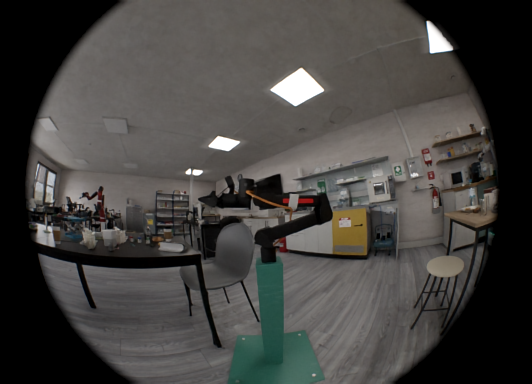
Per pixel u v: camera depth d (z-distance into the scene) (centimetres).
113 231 41.9
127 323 40.1
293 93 180.5
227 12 56.7
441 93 69.2
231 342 57.2
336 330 57.8
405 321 31.8
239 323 80.7
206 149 359.1
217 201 49.5
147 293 96.3
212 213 666.6
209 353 43.0
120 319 39.4
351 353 31.3
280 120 258.1
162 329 53.1
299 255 266.7
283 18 66.9
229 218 232.5
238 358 41.5
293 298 117.1
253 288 146.2
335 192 282.2
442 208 105.0
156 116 190.4
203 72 131.0
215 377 23.5
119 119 153.7
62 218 68.1
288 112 232.9
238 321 83.3
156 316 65.9
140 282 113.7
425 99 109.0
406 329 24.5
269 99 198.4
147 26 40.2
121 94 110.3
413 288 59.0
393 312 48.2
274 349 40.2
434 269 31.0
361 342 36.8
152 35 54.3
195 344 48.7
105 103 106.0
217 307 102.3
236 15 61.8
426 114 118.7
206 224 272.4
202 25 65.9
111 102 112.2
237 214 555.4
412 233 149.1
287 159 390.9
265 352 39.7
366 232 175.6
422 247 121.9
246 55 115.5
